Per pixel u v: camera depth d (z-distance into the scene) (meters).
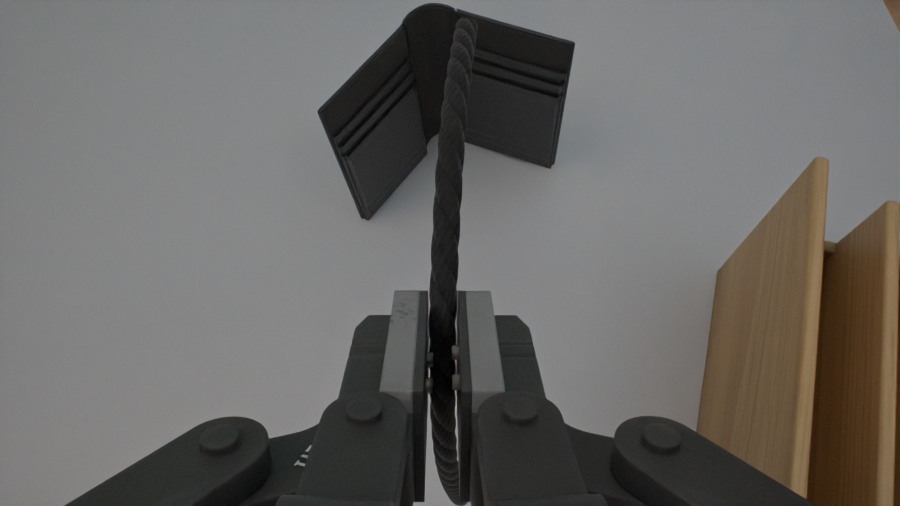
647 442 0.085
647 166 0.401
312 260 0.388
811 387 0.223
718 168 0.399
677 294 0.369
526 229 0.389
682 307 0.366
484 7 0.456
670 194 0.393
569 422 0.345
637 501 0.084
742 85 0.421
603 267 0.377
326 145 0.419
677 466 0.082
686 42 0.436
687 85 0.423
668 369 0.353
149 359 0.369
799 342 0.232
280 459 0.090
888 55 0.425
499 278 0.378
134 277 0.390
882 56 0.425
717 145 0.405
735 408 0.284
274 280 0.384
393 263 0.385
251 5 0.468
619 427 0.089
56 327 0.380
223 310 0.379
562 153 0.408
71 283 0.390
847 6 0.442
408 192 0.403
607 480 0.087
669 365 0.354
